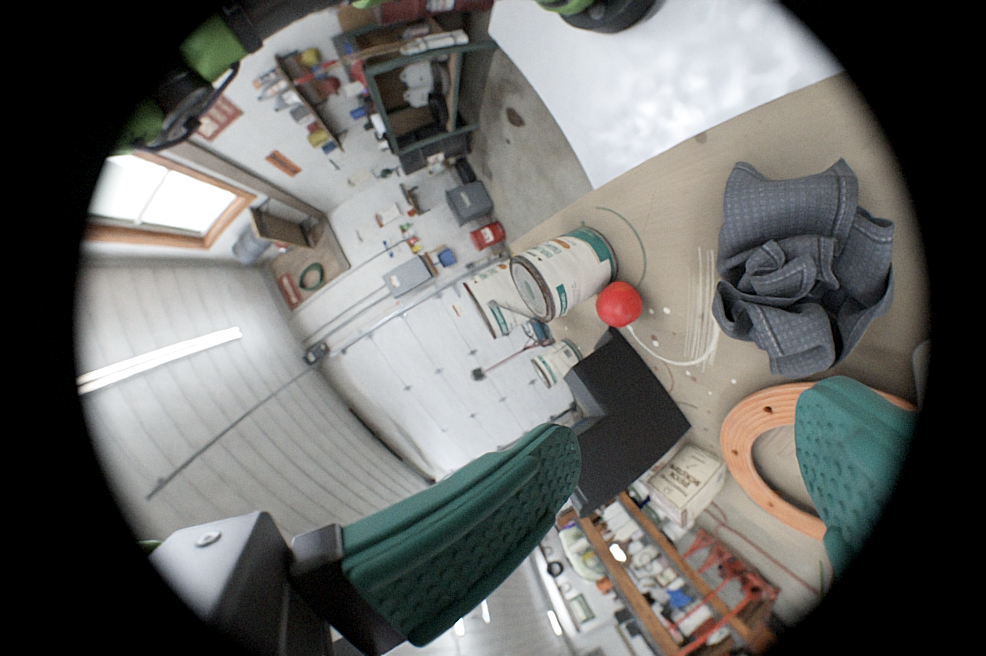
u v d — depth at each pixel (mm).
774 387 90
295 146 940
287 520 857
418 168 1764
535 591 2884
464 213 2261
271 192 1136
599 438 254
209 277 1059
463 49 586
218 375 954
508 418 3512
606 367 303
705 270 140
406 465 3258
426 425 3150
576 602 2493
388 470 2734
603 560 1343
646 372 288
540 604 2491
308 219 1996
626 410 266
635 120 200
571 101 261
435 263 2682
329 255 2314
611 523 1751
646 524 1495
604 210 221
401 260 2629
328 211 2166
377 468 2542
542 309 282
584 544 1639
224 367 1052
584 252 242
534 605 2348
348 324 2592
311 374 2366
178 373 544
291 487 1137
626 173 161
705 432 206
